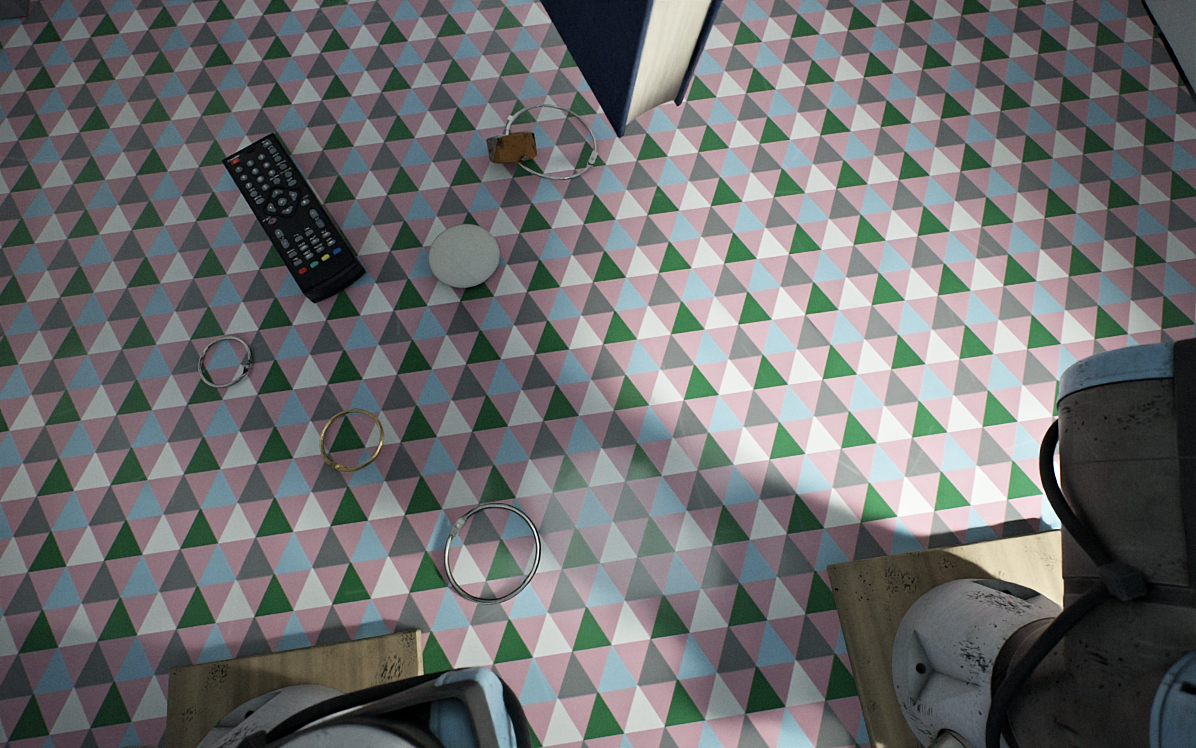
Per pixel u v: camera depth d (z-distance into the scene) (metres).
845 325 0.499
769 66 0.575
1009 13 0.589
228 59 0.587
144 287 0.518
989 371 0.486
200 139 0.561
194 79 0.581
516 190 0.540
